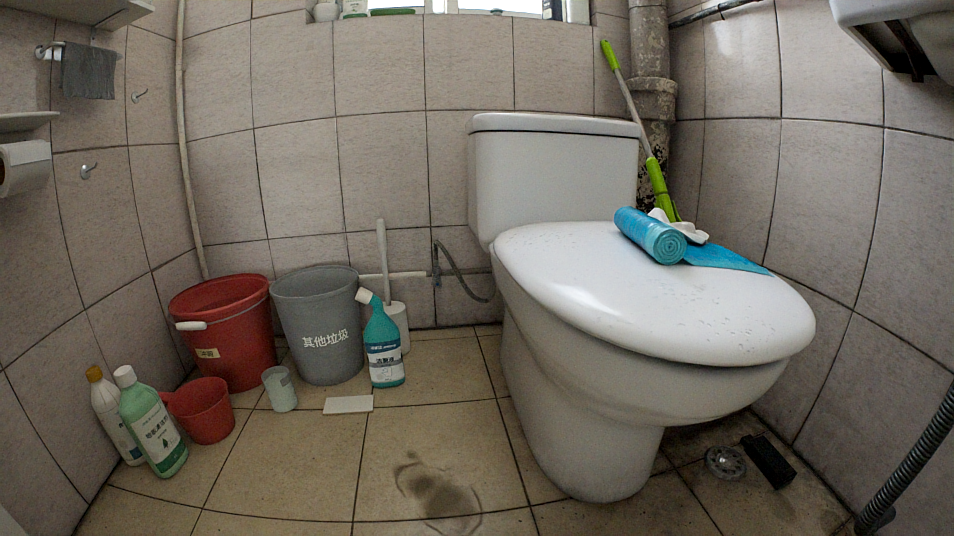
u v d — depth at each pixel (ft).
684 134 2.708
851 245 1.254
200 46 2.344
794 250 1.716
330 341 2.571
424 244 3.344
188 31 2.253
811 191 1.515
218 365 2.370
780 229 1.823
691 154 2.665
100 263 1.708
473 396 2.608
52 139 1.121
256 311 2.510
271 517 1.524
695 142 2.584
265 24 2.398
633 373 0.932
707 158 2.472
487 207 2.217
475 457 2.029
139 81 1.893
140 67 1.857
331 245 3.234
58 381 1.200
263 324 2.627
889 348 0.970
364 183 3.070
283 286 2.790
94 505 1.176
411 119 2.919
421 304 3.564
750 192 2.063
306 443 2.099
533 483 1.811
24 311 0.986
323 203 3.083
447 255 2.737
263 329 2.633
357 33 2.571
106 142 1.663
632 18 2.456
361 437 2.187
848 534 0.855
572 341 1.115
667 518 1.448
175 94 2.437
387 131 2.931
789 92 1.502
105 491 1.316
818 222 1.493
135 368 2.001
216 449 1.935
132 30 1.611
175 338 2.586
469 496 1.749
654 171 2.403
